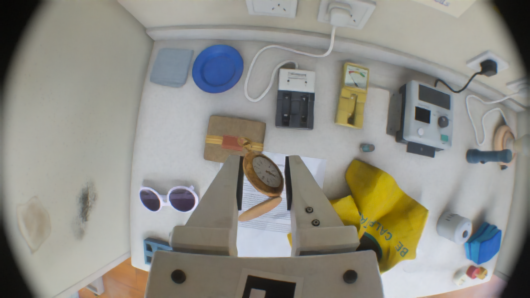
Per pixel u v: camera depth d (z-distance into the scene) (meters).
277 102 0.471
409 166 0.472
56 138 0.265
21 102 0.182
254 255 0.488
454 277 0.453
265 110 0.490
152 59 0.505
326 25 0.400
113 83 0.393
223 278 0.086
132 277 1.395
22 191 0.196
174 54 0.491
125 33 0.387
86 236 0.344
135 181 0.504
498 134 0.435
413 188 0.471
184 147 0.498
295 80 0.456
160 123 0.502
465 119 0.463
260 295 0.081
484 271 0.423
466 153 0.460
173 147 0.499
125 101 0.448
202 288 0.082
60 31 0.220
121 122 0.446
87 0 0.250
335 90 0.483
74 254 0.303
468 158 0.451
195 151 0.497
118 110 0.428
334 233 0.107
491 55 0.277
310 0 0.329
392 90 0.474
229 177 0.140
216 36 0.480
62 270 0.264
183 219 0.497
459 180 0.464
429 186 0.469
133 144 0.506
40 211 0.231
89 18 0.273
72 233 0.305
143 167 0.503
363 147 0.457
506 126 0.426
